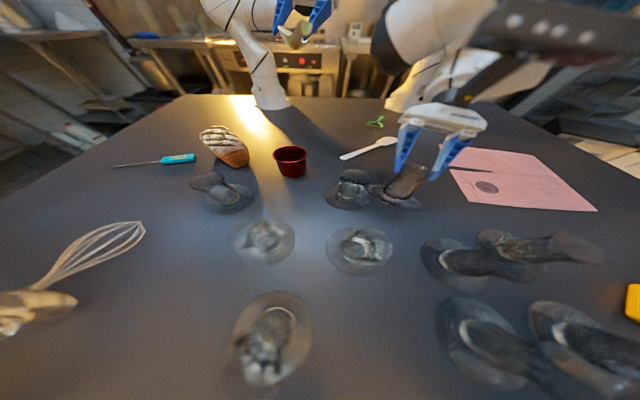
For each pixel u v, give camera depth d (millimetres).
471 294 245
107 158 452
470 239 307
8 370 185
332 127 603
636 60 1373
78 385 179
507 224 331
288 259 275
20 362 190
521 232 319
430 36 204
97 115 1562
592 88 1590
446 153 245
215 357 195
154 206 344
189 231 307
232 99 779
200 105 721
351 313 227
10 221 314
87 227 308
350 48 926
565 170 455
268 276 257
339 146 516
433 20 190
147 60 1210
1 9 1036
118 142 508
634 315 222
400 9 206
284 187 389
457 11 175
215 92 1400
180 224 316
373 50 250
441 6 178
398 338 210
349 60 1006
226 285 247
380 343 207
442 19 185
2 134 1164
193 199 359
